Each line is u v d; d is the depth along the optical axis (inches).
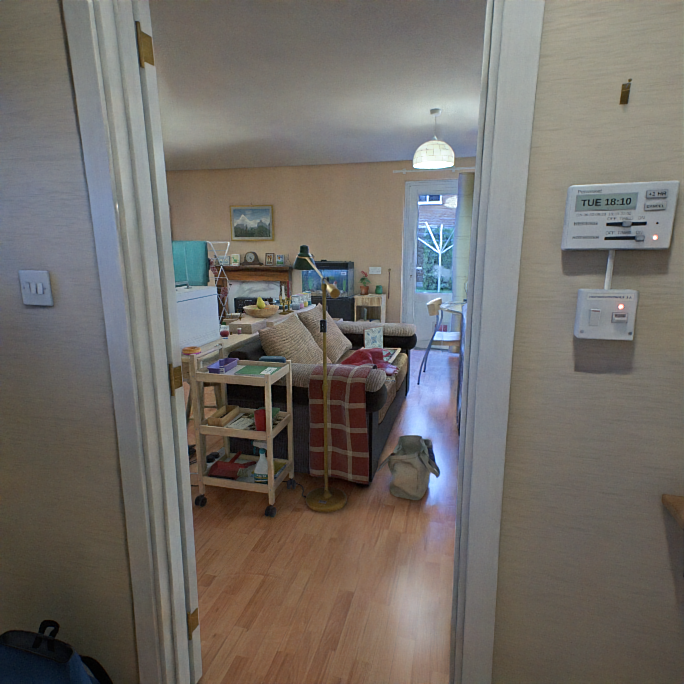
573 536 37.40
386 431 121.89
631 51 30.10
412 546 84.24
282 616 68.92
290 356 114.63
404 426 138.41
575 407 35.32
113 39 39.99
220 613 69.61
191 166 234.75
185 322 106.28
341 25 83.20
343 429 98.55
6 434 51.34
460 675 42.67
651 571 36.41
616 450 35.21
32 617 56.21
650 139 30.75
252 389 103.78
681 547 35.48
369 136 167.96
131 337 44.35
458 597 41.15
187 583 55.49
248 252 239.79
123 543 50.25
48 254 45.04
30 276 45.69
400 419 143.86
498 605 40.33
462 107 133.26
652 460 34.71
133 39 42.21
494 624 40.24
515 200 32.91
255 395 103.86
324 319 90.02
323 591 73.63
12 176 44.22
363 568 78.66
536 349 35.18
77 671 46.11
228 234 247.69
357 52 94.67
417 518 92.62
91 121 40.26
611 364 34.06
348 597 72.41
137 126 42.35
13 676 46.90
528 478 37.37
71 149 42.02
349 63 100.31
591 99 31.12
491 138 33.03
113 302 43.55
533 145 32.49
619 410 34.57
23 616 56.57
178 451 51.93
